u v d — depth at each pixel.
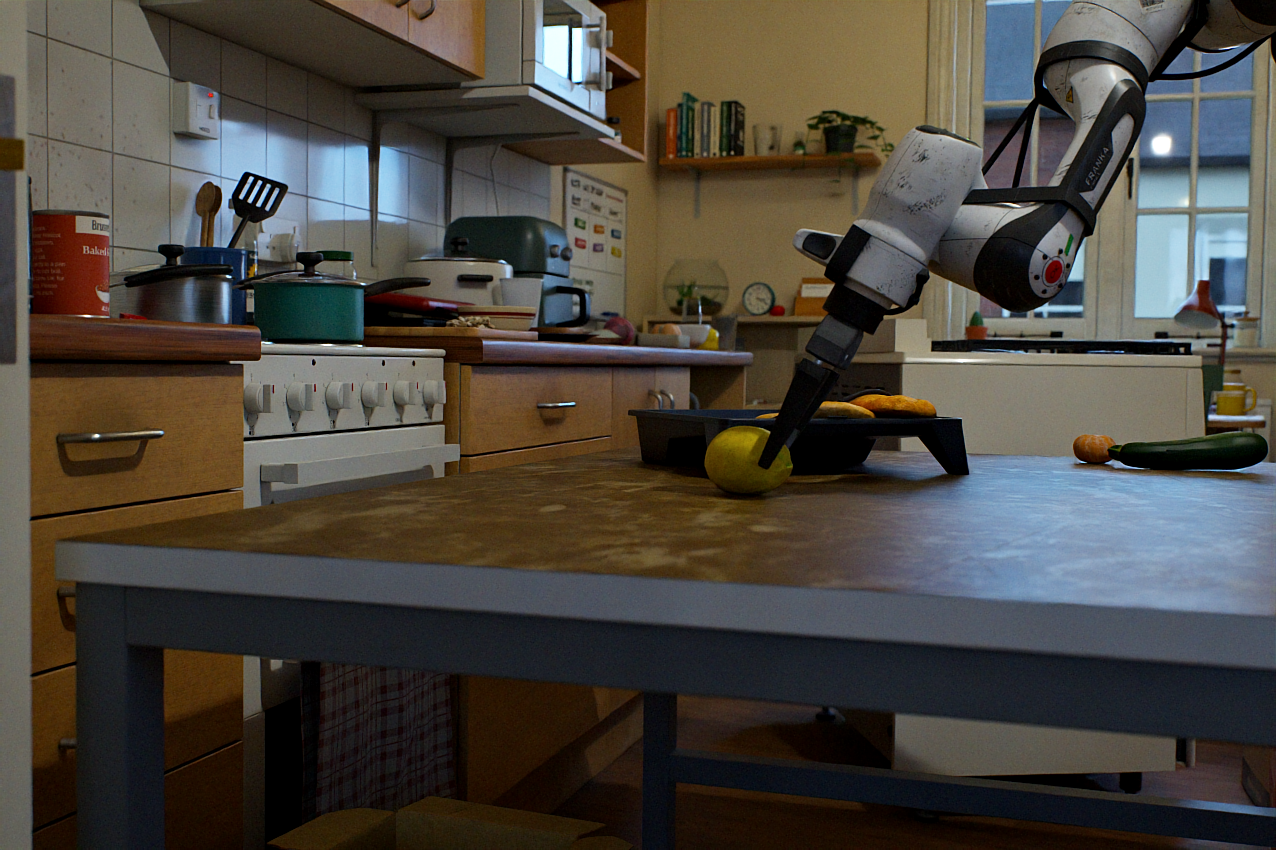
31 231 1.614
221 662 1.563
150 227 2.363
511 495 1.426
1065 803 2.151
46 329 1.255
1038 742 2.680
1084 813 2.142
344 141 2.977
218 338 1.506
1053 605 0.817
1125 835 2.645
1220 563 0.991
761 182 5.103
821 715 3.476
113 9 2.259
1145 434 2.678
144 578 1.012
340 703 1.772
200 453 1.515
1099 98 1.401
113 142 2.268
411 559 0.958
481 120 3.205
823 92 5.025
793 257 5.079
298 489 1.771
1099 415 2.665
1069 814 2.149
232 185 2.589
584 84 3.235
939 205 1.386
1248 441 1.875
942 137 1.383
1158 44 1.438
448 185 3.458
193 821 1.520
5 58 0.892
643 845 2.367
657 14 5.152
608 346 2.766
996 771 2.672
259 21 2.417
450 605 0.937
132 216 2.318
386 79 2.902
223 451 1.556
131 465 1.405
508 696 2.367
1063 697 0.827
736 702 3.647
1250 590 0.871
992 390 2.637
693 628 0.896
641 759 3.110
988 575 0.919
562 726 2.624
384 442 1.988
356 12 2.381
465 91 2.936
